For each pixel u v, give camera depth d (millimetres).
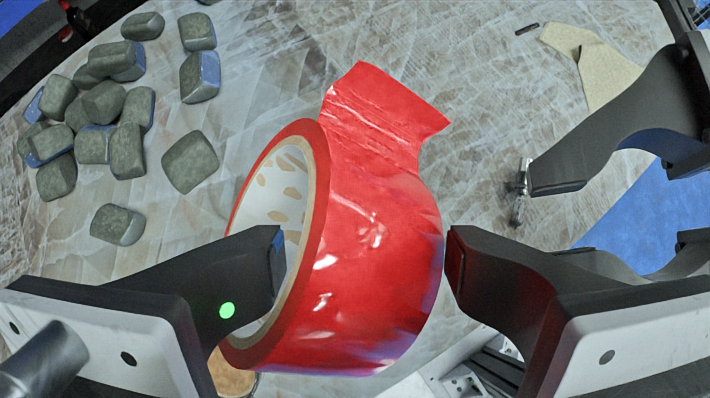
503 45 480
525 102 457
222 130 435
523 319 79
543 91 464
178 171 382
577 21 507
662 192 1234
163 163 383
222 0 488
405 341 112
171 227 403
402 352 115
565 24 489
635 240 1179
